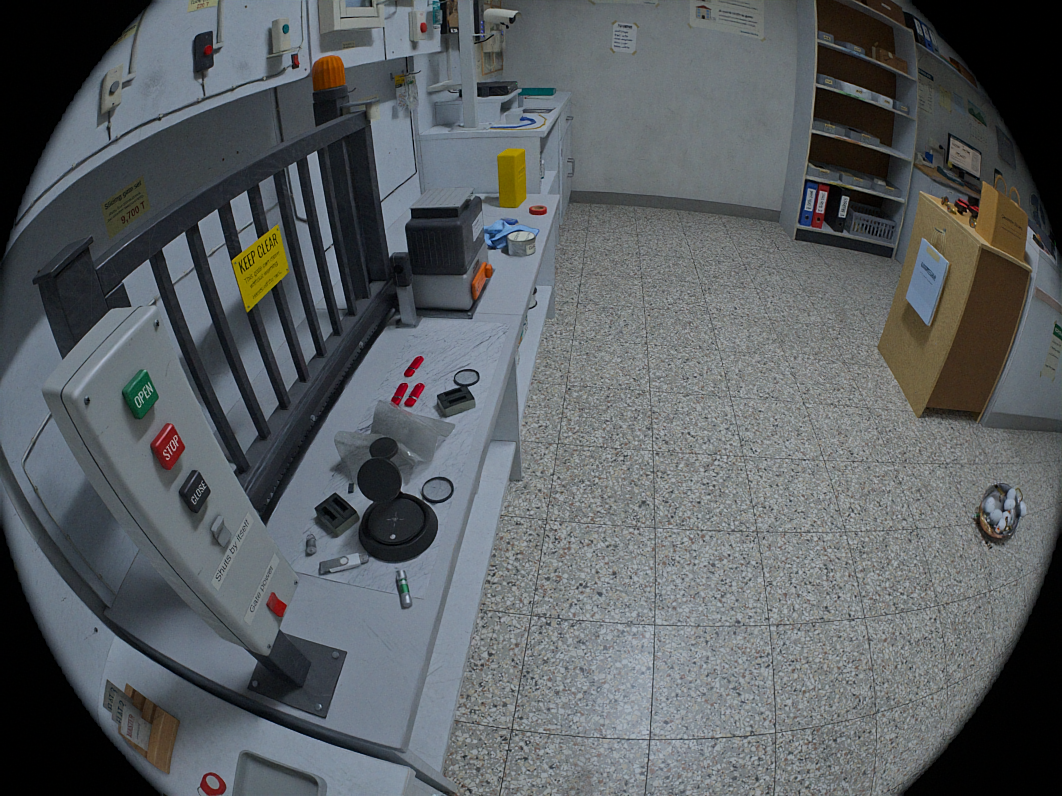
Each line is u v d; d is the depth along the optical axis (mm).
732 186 3181
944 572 1115
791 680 978
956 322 1375
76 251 314
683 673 1036
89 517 542
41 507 425
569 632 1141
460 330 1138
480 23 2144
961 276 1317
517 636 1136
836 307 2326
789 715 906
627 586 1235
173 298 509
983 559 1102
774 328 2158
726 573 1242
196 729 376
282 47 693
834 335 2119
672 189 3279
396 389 982
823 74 2495
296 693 513
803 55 2363
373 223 1061
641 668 1056
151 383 242
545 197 1865
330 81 844
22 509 386
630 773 853
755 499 1428
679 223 3145
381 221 1078
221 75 593
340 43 928
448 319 1180
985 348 1395
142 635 536
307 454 849
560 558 1310
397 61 1494
